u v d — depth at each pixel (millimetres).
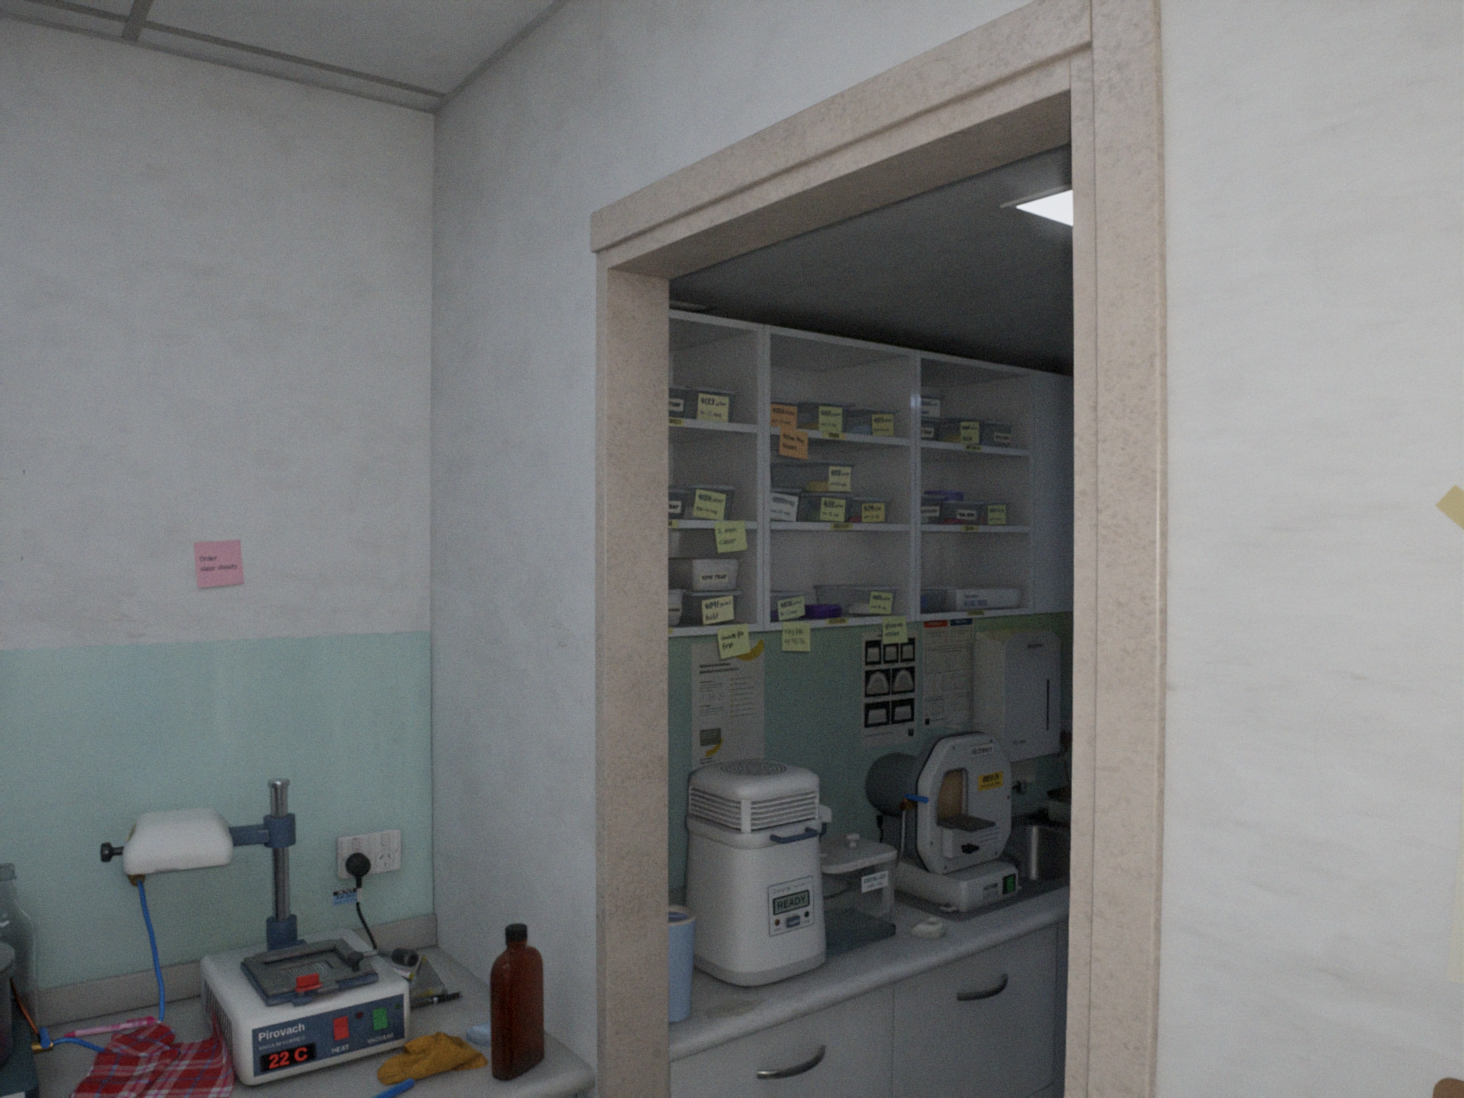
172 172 1726
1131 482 824
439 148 1982
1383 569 688
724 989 1809
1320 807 721
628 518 1506
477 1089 1459
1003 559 2696
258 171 1811
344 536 1912
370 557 1941
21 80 1587
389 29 1664
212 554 1774
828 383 2579
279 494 1841
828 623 2217
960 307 2160
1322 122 715
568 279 1576
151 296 1711
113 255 1675
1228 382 774
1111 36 832
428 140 1999
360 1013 1520
